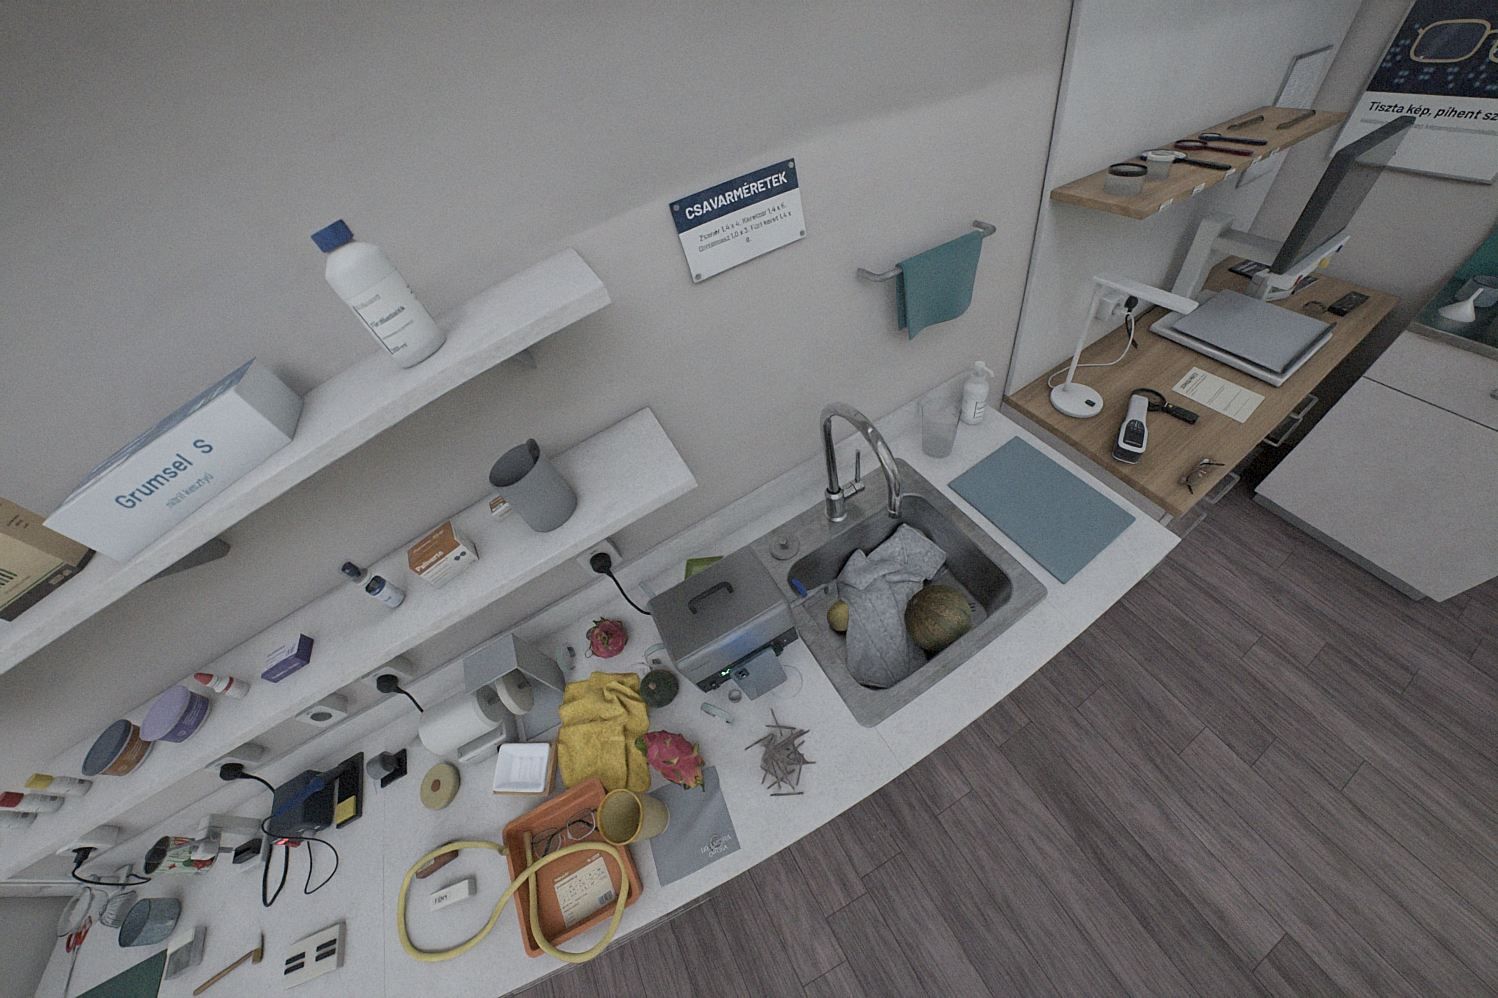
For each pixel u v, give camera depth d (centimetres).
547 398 64.8
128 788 48.0
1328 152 106.4
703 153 52.7
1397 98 88.1
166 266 34.2
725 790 68.5
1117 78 68.2
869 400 98.1
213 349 40.2
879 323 85.1
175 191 31.6
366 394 39.9
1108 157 80.3
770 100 51.5
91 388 36.0
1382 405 102.4
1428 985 66.7
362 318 36.0
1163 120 80.3
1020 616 74.0
